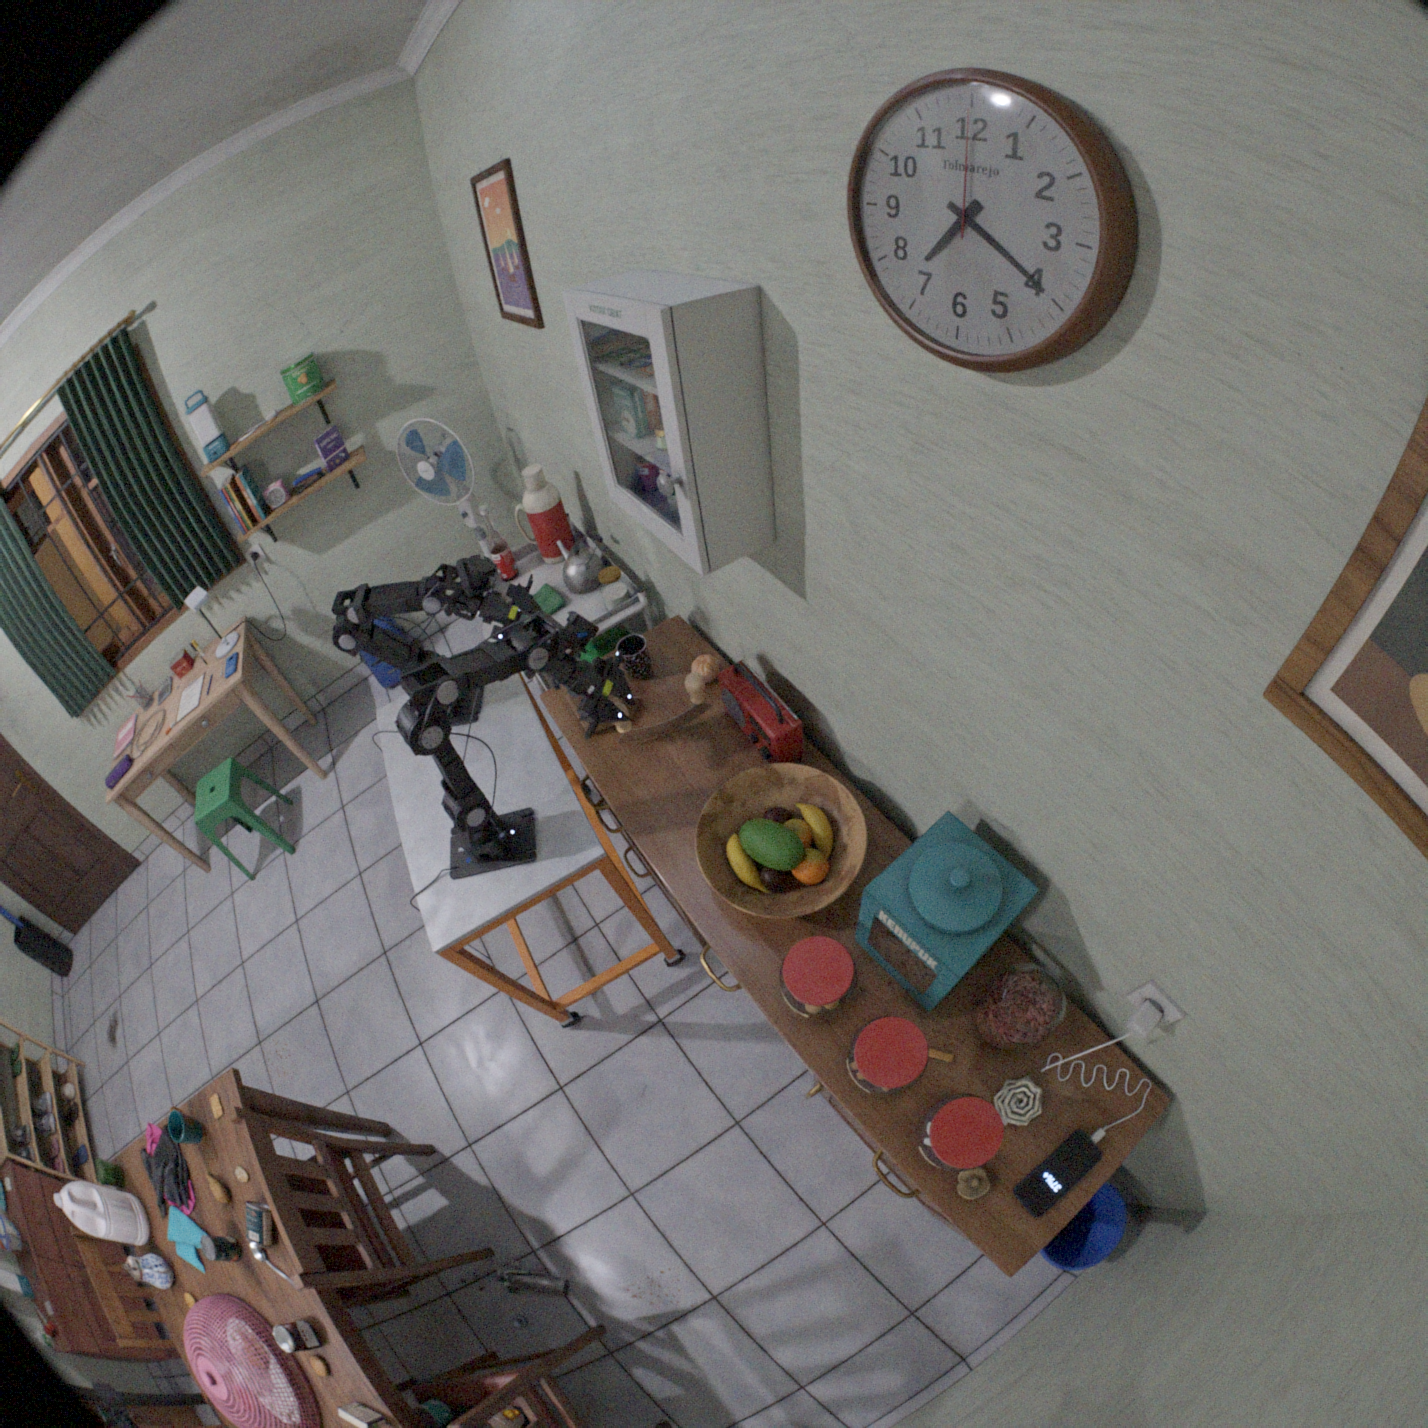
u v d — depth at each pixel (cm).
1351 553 30.4
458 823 104.3
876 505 75.2
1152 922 71.9
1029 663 68.6
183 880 195.9
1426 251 12.0
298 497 175.2
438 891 112.7
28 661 100.7
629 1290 122.5
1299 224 18.9
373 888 199.2
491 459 245.5
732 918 109.8
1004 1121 84.4
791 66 36.3
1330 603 32.8
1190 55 14.1
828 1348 111.8
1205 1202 91.1
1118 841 70.7
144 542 133.9
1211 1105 76.7
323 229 119.6
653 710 139.3
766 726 119.8
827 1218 137.1
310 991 172.1
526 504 168.4
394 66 79.2
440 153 114.5
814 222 51.8
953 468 61.0
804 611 107.0
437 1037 167.0
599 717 115.1
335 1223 91.2
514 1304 115.3
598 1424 91.1
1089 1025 93.8
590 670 114.3
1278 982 55.1
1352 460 26.7
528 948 169.2
